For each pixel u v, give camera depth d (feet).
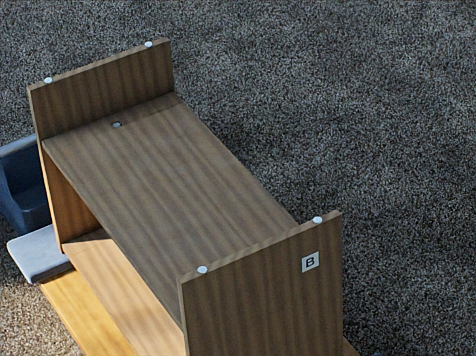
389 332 8.341
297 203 9.345
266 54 10.799
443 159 9.621
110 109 7.916
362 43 10.833
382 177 9.506
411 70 10.508
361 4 11.325
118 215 7.215
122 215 7.213
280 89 10.414
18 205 8.833
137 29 11.203
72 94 7.707
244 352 6.774
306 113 10.152
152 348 7.582
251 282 6.493
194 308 6.385
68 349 8.379
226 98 10.360
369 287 8.648
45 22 11.377
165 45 7.857
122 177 7.467
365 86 10.372
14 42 11.153
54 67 10.854
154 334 7.667
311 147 9.837
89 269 8.125
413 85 10.344
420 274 8.723
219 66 10.726
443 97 10.199
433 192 9.350
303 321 6.880
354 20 11.108
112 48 10.998
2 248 9.158
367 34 10.939
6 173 9.416
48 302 8.730
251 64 10.696
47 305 8.691
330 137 9.910
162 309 7.821
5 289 8.839
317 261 6.661
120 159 7.594
